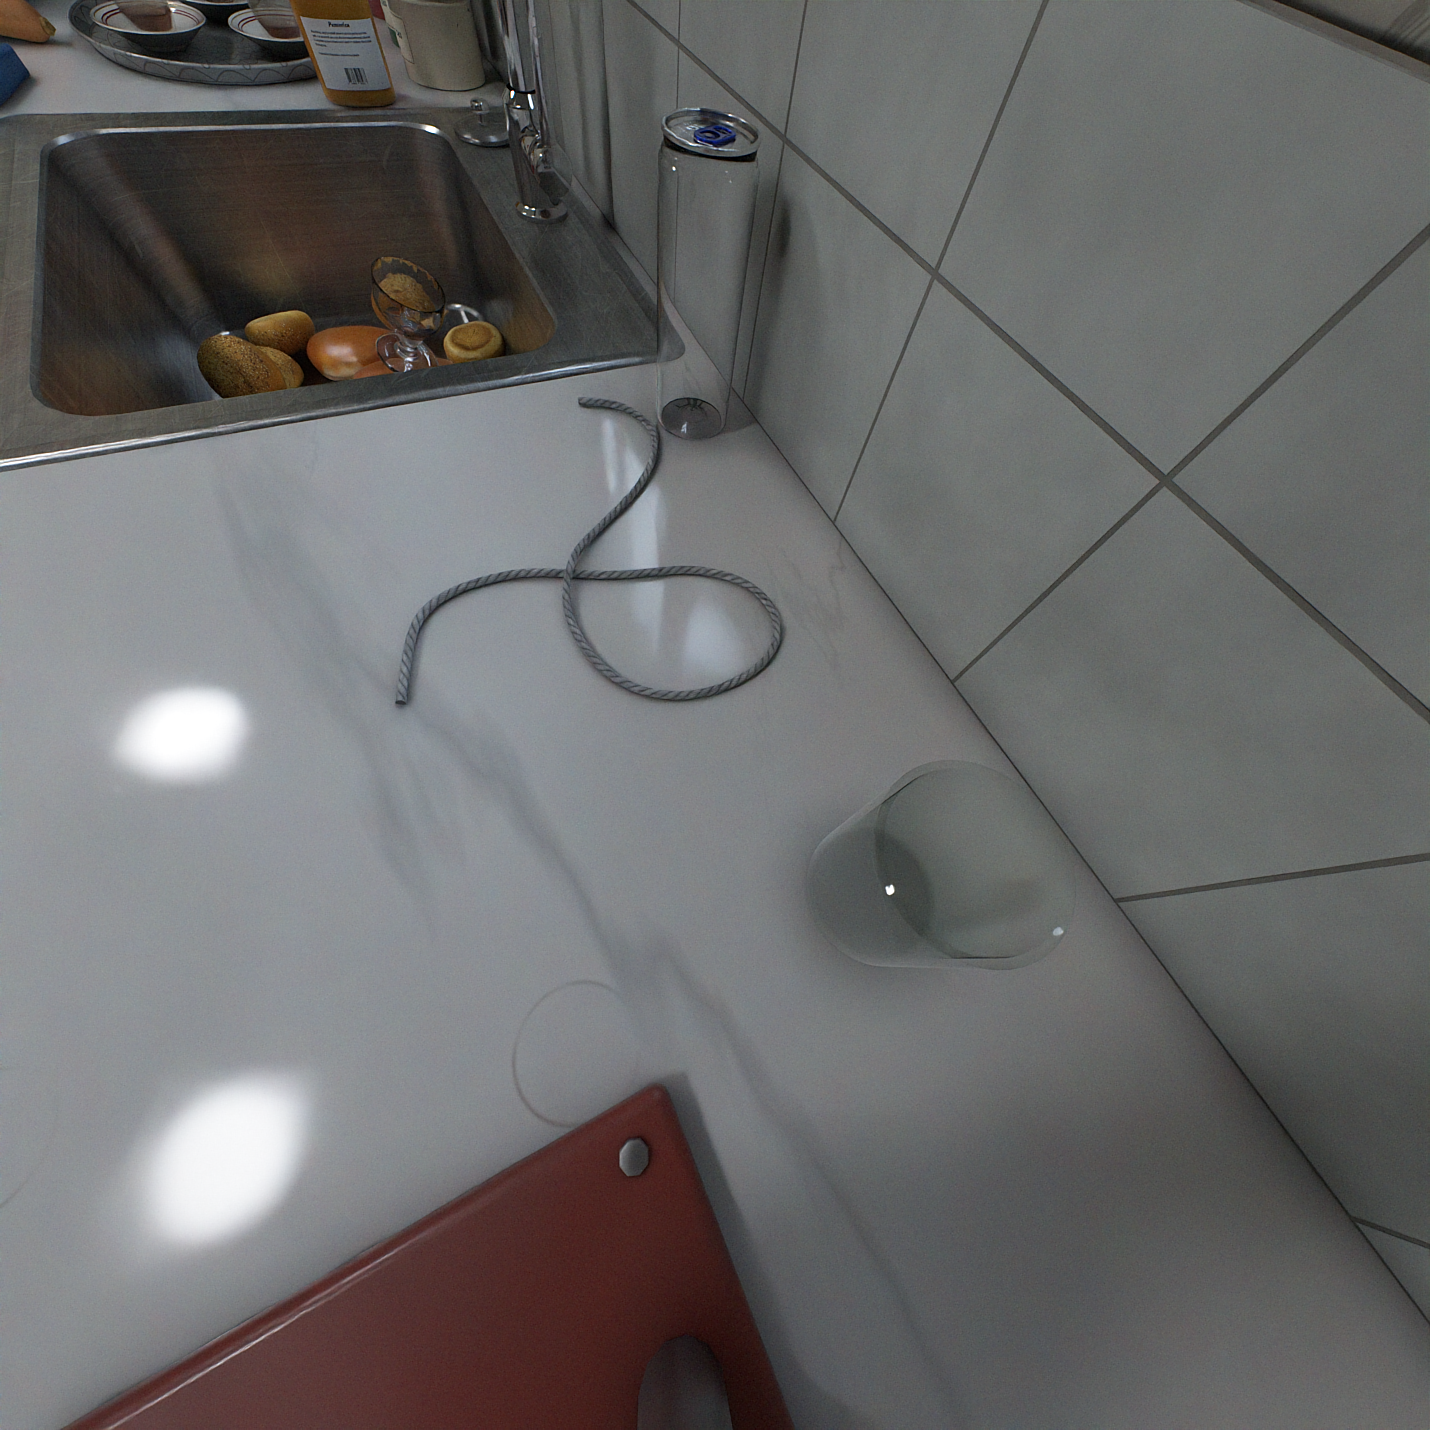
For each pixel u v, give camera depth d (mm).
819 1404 183
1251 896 213
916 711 314
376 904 236
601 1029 225
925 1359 191
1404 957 177
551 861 253
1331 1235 221
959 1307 198
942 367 253
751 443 406
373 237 638
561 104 533
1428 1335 210
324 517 329
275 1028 213
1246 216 150
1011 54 185
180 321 597
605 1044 222
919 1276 201
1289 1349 203
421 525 335
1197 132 152
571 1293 177
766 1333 189
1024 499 240
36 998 208
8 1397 164
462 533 335
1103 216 178
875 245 262
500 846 253
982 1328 196
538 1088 213
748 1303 192
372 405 375
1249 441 166
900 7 212
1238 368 162
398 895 239
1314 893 193
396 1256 176
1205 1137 232
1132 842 252
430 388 387
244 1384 160
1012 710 289
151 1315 175
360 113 573
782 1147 214
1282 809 193
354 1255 186
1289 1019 217
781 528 369
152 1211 186
